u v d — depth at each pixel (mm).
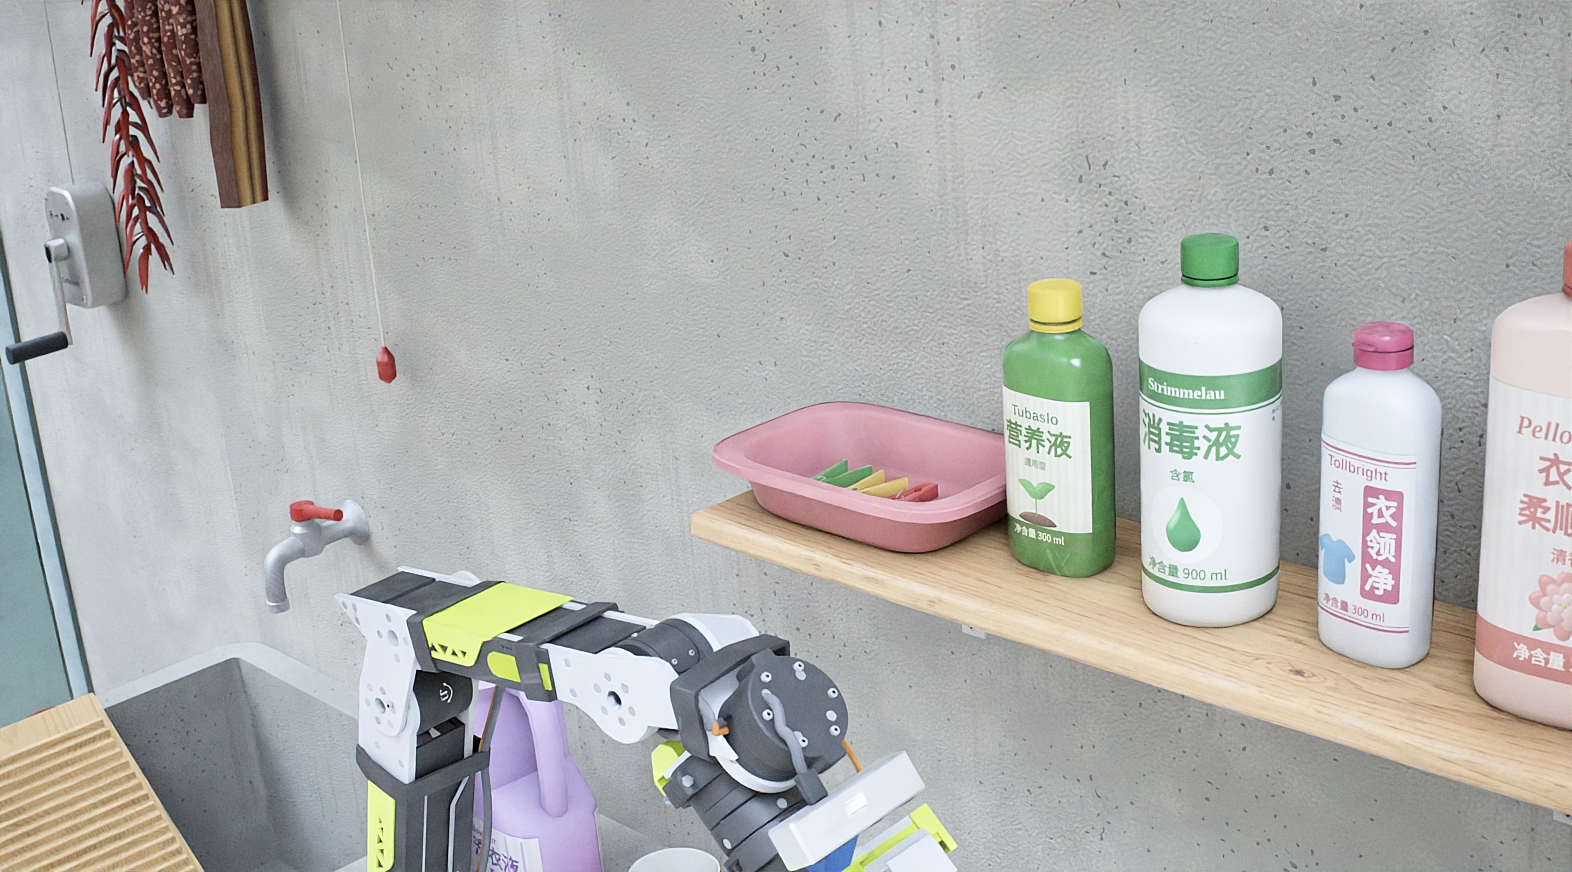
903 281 1445
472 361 1871
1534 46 1049
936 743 1565
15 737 2139
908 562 1314
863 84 1416
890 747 1606
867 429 1472
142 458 2476
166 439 2408
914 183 1409
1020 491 1275
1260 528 1165
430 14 1761
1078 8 1263
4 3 2409
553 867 1714
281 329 2118
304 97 1952
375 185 1905
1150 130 1252
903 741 1593
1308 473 1242
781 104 1481
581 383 1759
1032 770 1497
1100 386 1227
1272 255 1214
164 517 2479
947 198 1392
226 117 1952
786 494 1376
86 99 2309
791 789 1125
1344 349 1197
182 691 2299
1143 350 1157
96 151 2327
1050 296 1222
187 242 2220
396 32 1807
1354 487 1093
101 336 2463
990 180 1359
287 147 2003
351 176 1931
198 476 2371
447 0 1737
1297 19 1152
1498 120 1078
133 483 2519
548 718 1684
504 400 1852
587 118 1646
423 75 1796
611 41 1597
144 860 2107
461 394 1901
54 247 2317
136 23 2050
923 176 1401
